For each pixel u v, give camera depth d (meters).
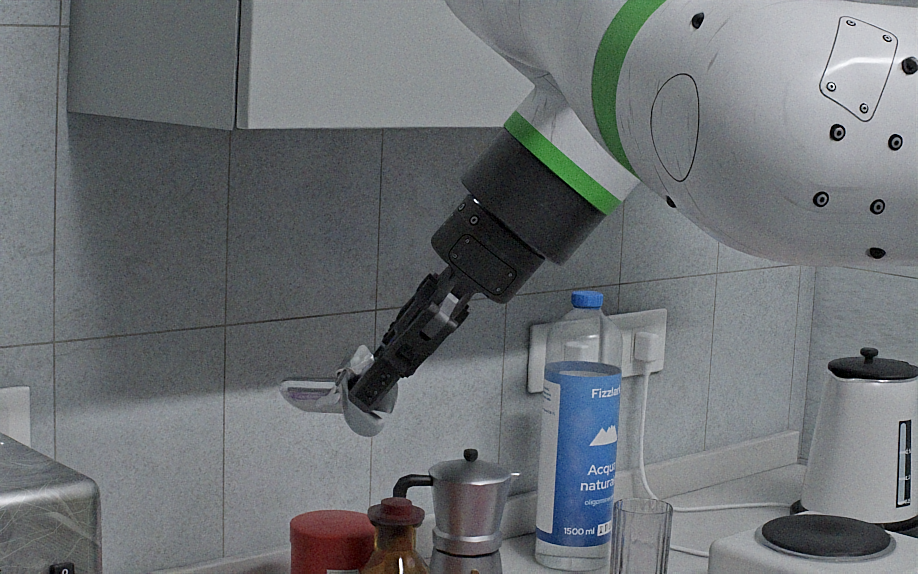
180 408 1.579
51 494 1.001
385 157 1.728
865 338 2.266
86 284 1.486
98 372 1.506
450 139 1.791
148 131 1.515
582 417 1.773
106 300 1.504
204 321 1.588
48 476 1.023
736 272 2.189
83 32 1.419
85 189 1.474
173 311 1.560
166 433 1.570
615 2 0.793
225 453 1.624
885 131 0.665
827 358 2.316
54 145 1.445
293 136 1.638
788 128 0.657
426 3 1.348
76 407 1.493
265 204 1.624
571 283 1.958
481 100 1.406
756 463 2.253
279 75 1.251
